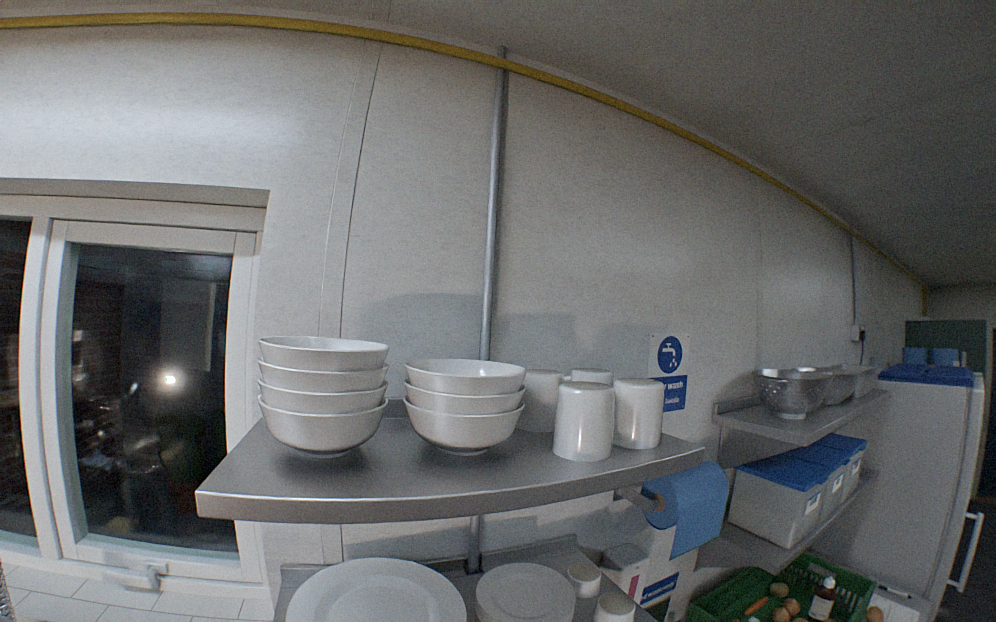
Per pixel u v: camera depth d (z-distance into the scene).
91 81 0.399
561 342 0.707
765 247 1.012
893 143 0.681
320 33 0.566
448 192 0.643
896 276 1.883
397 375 0.594
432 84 0.642
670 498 0.633
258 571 0.576
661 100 0.807
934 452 0.755
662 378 0.798
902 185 0.884
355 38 0.591
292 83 0.548
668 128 0.825
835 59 0.493
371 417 0.369
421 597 0.454
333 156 0.573
